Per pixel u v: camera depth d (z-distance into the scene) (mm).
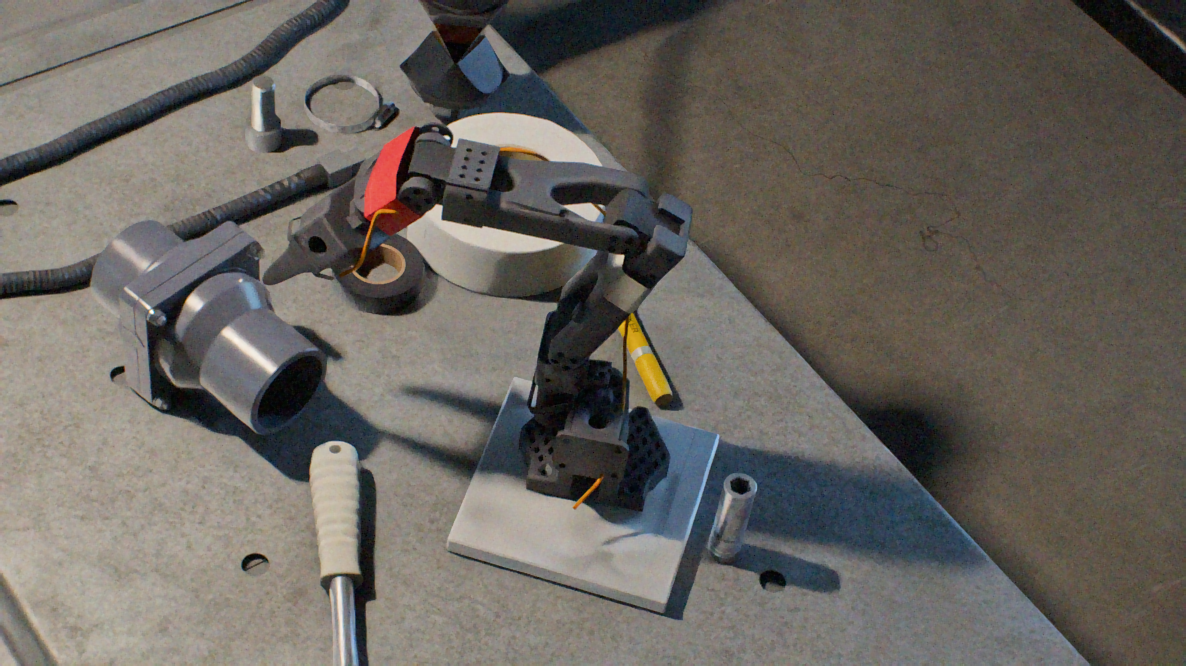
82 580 1508
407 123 1840
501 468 1590
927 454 2401
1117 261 2627
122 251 1593
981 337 2524
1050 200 2685
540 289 1723
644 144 2678
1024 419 2448
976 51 2855
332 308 1695
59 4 1902
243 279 1576
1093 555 2333
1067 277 2601
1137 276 2614
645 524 1570
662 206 1443
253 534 1548
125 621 1490
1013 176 2706
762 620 1545
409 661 1493
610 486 1559
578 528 1562
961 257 2605
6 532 1527
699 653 1522
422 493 1587
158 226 1617
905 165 2700
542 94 1881
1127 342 2541
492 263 1693
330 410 1629
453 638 1509
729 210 2618
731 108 2737
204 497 1565
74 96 1819
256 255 1586
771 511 1610
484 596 1534
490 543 1545
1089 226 2662
